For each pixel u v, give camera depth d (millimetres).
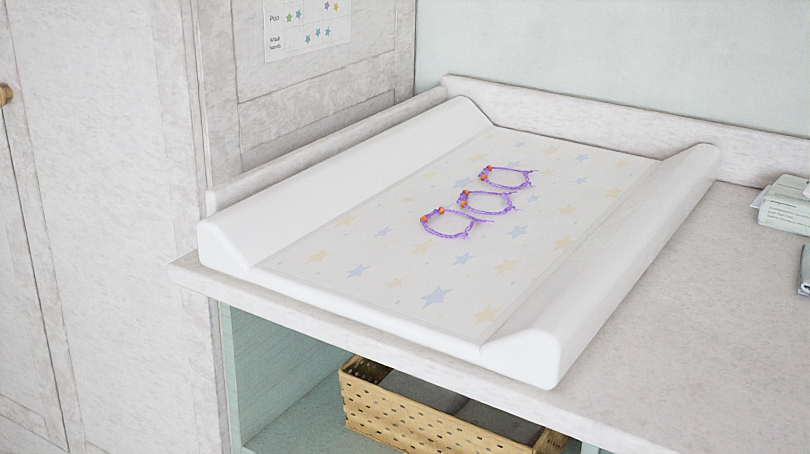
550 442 1084
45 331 1449
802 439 716
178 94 1048
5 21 1185
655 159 1289
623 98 1327
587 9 1306
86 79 1141
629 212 1016
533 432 1107
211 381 1233
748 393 773
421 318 837
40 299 1412
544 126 1370
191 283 963
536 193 1136
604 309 845
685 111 1282
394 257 956
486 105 1413
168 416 1338
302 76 1223
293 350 1204
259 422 1175
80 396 1468
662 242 1010
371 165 1152
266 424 1192
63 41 1138
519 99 1376
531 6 1353
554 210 1086
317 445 1156
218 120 1088
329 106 1293
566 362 770
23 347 1515
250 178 1047
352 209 1075
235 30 1080
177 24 1004
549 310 782
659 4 1245
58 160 1245
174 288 1206
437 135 1286
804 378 797
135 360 1330
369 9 1327
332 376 1303
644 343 846
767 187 1172
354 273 919
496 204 1099
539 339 747
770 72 1197
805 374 803
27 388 1564
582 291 815
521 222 1050
